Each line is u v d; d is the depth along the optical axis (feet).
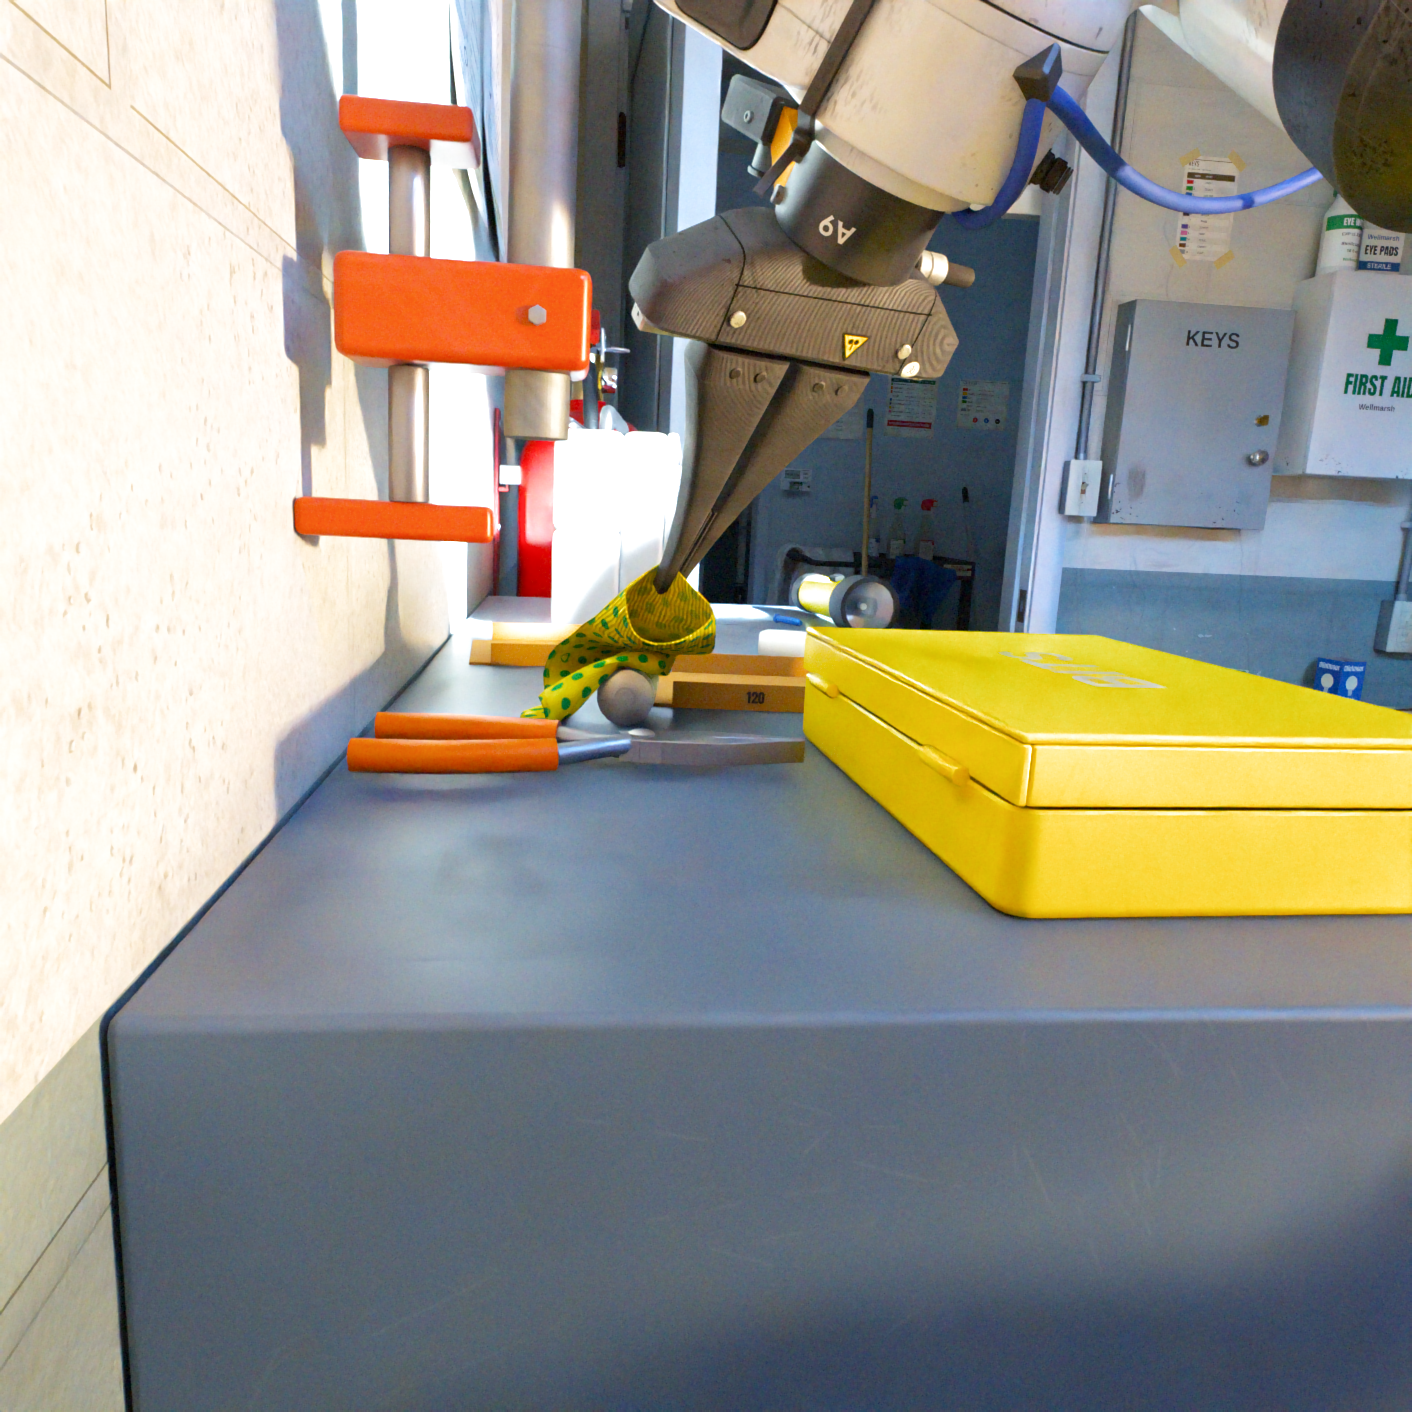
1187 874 0.906
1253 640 7.957
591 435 2.517
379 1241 0.714
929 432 14.700
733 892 0.935
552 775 1.297
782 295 1.168
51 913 0.604
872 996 0.747
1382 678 8.136
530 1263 0.730
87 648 0.641
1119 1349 0.799
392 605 1.716
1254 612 7.913
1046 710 0.964
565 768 1.334
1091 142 1.037
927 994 0.754
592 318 3.847
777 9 0.995
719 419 1.306
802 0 0.978
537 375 1.079
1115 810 0.888
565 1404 0.755
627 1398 0.760
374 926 0.826
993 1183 0.757
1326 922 0.930
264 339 0.985
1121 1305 0.791
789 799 1.240
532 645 2.101
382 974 0.745
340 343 1.035
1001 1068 0.739
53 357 0.591
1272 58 0.932
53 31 0.582
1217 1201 0.781
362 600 1.471
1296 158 7.278
